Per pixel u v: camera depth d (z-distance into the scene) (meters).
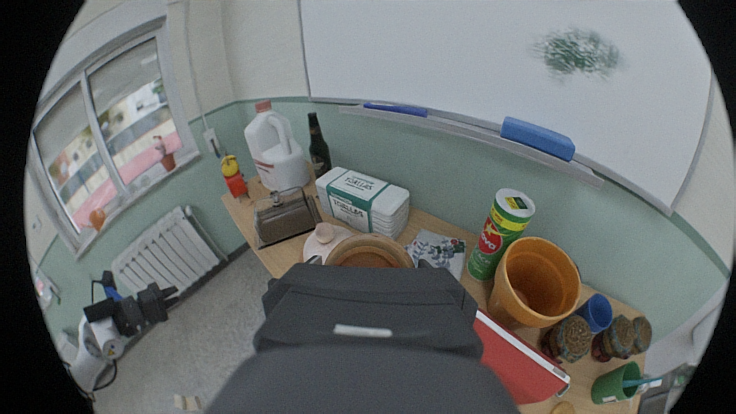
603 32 0.086
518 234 0.257
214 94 0.924
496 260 0.299
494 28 0.195
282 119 0.531
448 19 0.226
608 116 0.147
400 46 0.304
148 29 0.322
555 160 0.194
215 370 0.720
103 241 0.424
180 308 1.007
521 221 0.239
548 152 0.206
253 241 0.445
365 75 0.387
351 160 0.604
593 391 0.100
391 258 0.153
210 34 0.681
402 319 0.068
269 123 0.490
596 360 0.148
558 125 0.214
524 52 0.190
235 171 0.503
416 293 0.088
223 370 0.740
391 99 0.385
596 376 0.123
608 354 0.126
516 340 0.166
